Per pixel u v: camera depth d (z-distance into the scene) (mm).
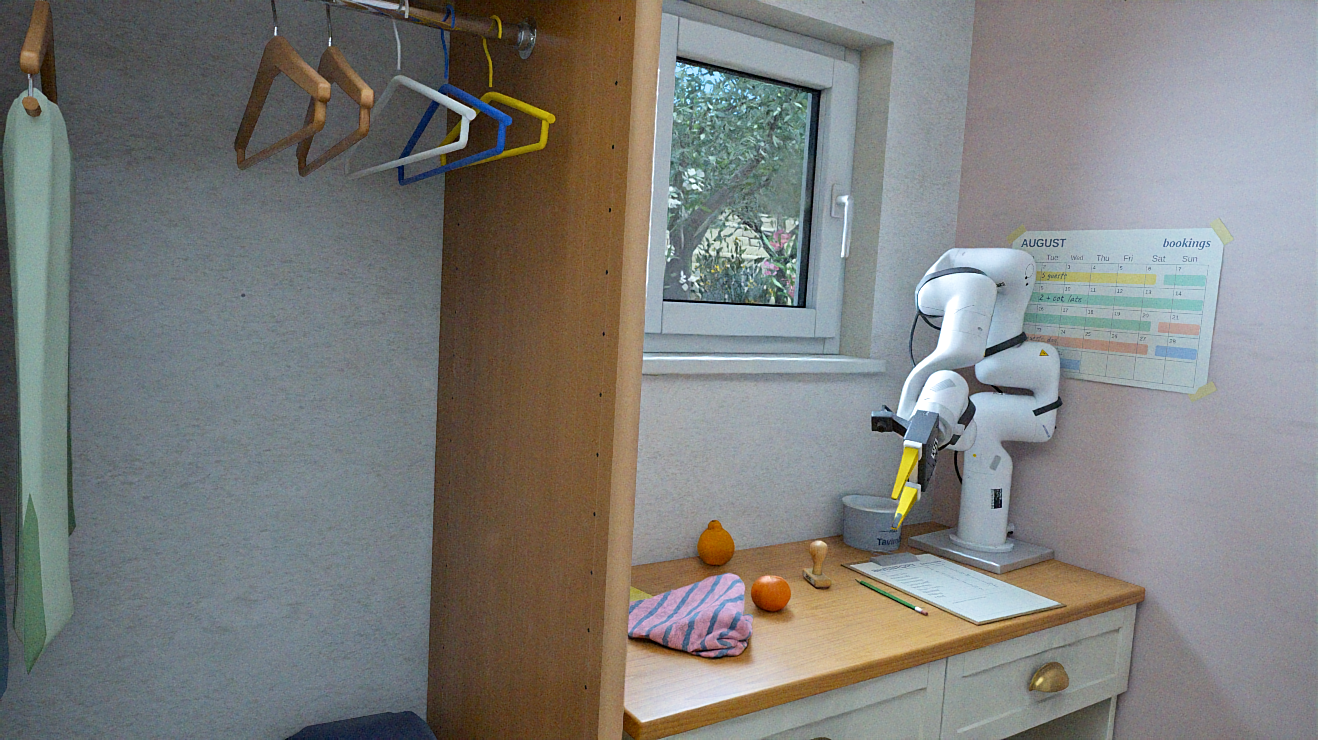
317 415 1256
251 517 1221
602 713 905
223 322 1176
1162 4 1595
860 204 1891
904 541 1829
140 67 1094
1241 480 1485
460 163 949
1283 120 1432
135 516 1142
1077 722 1696
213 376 1176
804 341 1882
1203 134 1536
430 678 1367
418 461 1345
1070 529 1747
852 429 1863
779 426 1747
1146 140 1620
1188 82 1557
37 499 694
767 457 1738
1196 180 1546
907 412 1582
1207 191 1531
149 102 1103
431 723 1363
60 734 1121
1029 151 1824
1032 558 1708
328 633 1297
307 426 1250
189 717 1203
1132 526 1642
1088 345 1712
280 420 1229
